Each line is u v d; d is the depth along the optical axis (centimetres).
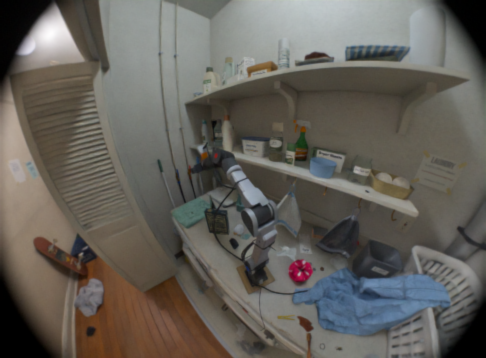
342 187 39.8
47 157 29.4
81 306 51.3
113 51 43.6
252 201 33.4
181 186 121.6
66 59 51.3
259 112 85.2
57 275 52.7
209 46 90.0
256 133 93.7
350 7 26.2
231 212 98.1
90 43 21.5
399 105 33.1
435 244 30.9
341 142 57.3
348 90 44.9
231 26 68.3
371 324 22.3
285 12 44.1
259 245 35.2
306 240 71.7
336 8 29.8
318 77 38.2
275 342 42.4
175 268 115.9
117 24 36.2
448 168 24.3
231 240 71.1
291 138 76.6
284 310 38.3
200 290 106.8
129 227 74.8
